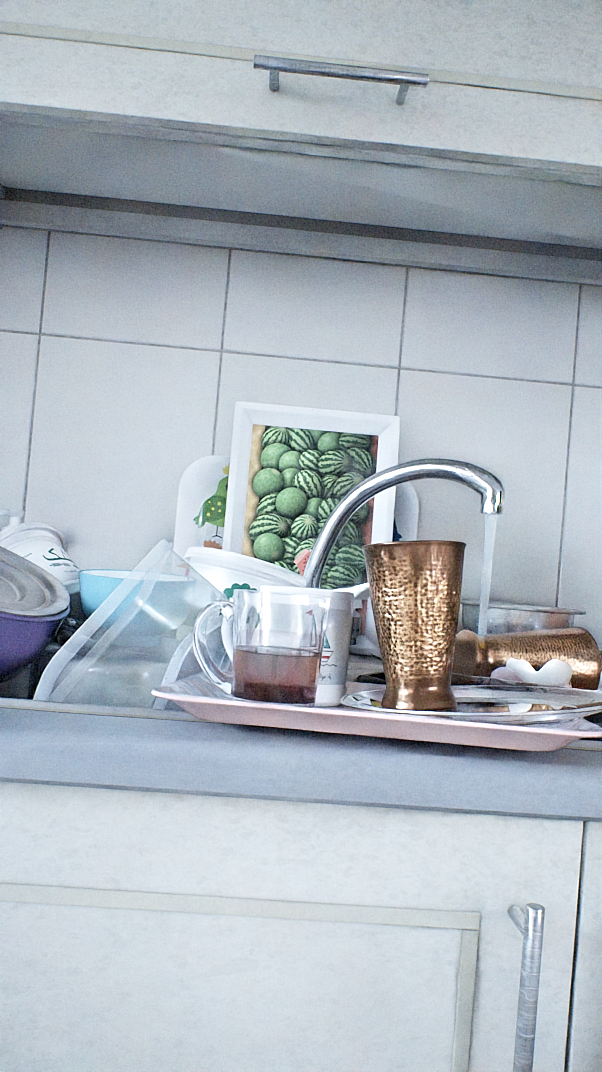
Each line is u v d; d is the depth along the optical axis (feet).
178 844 1.756
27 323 3.641
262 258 3.699
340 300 3.714
